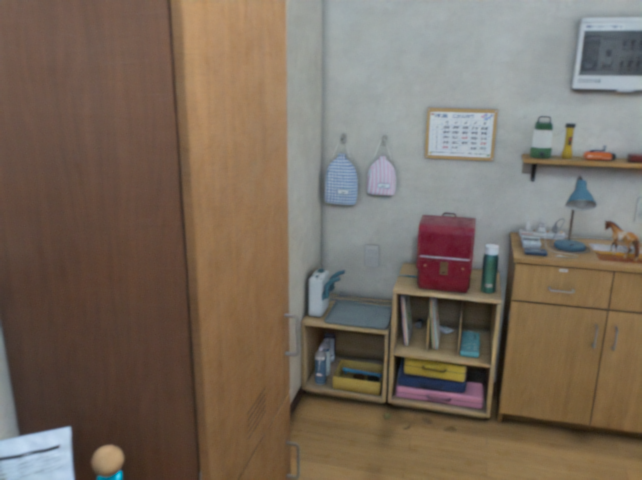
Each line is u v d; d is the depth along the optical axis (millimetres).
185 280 959
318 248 3382
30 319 1065
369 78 3110
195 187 918
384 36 3032
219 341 1059
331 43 3108
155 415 1055
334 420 3044
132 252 969
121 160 926
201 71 907
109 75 890
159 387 1035
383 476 2638
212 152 968
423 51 3004
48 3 882
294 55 2664
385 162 3151
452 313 3353
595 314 2734
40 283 1036
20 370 1107
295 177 2831
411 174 3197
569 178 3000
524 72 2913
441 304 3355
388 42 3035
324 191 3283
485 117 3004
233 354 1130
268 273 1293
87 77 900
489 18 2885
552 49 2854
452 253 2849
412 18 2973
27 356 1092
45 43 902
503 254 3194
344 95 3168
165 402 1041
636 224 2981
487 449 2827
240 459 1215
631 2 2717
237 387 1165
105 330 1029
